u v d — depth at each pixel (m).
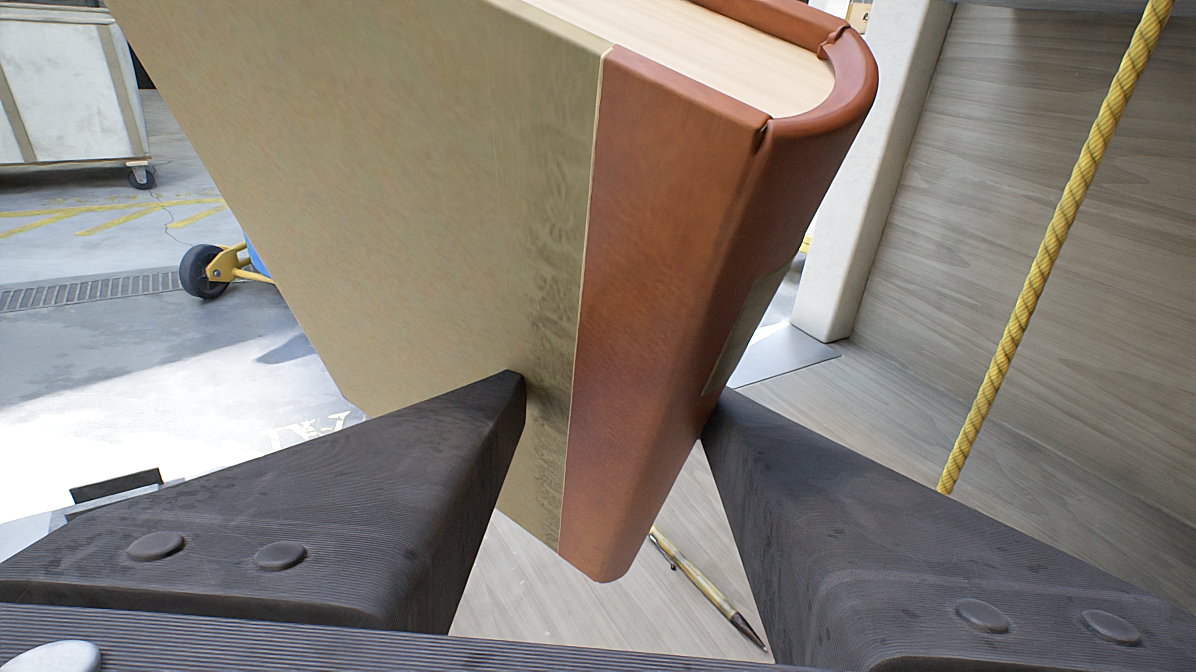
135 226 2.576
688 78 0.064
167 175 3.211
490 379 0.133
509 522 0.532
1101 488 0.634
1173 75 0.545
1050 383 0.674
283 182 0.142
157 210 2.758
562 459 0.165
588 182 0.081
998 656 0.055
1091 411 0.647
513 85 0.076
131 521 0.066
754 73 0.071
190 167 3.366
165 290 2.095
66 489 1.297
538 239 0.097
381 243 0.134
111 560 0.059
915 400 0.754
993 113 0.670
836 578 0.066
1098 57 0.586
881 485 0.091
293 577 0.059
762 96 0.069
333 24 0.089
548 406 0.144
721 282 0.080
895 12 0.688
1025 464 0.659
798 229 0.076
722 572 0.503
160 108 4.609
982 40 0.666
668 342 0.096
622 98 0.068
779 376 0.779
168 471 1.362
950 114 0.708
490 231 0.104
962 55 0.686
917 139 0.746
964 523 0.080
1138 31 0.272
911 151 0.755
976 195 0.701
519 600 0.465
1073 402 0.659
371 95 0.096
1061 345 0.658
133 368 1.692
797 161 0.064
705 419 0.126
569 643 0.438
